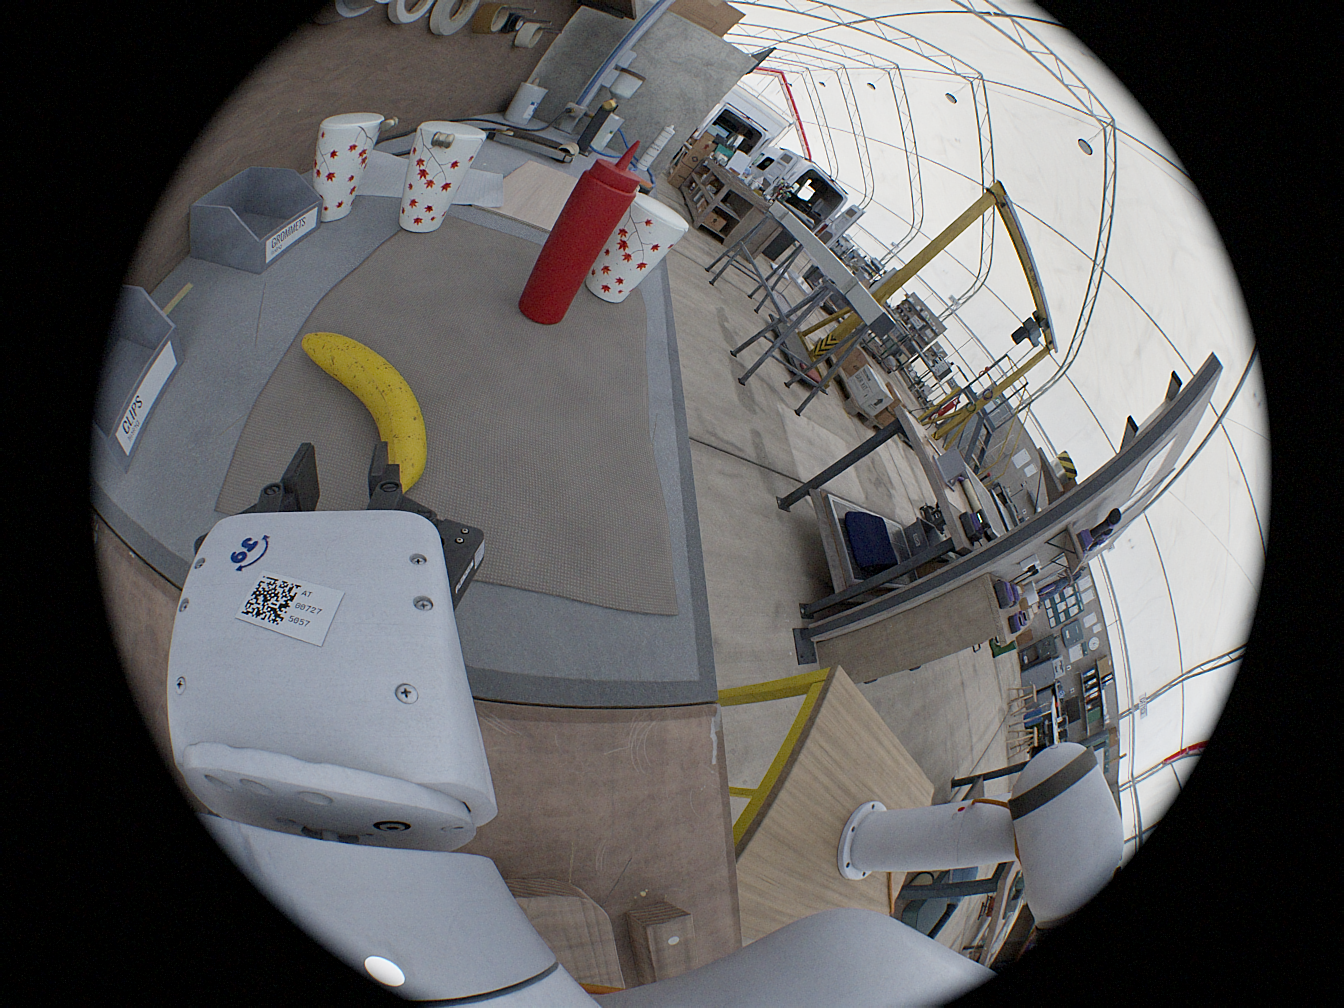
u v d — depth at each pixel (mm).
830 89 8776
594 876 133
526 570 232
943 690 2234
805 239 2605
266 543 60
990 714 2695
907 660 1254
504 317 337
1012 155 3592
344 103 185
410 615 71
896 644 1325
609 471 317
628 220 364
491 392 283
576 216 272
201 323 102
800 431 2753
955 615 1146
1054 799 100
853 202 12658
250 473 128
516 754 164
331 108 167
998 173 4448
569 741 186
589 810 164
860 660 1441
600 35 723
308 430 170
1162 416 439
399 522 100
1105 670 2846
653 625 267
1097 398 4381
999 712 2916
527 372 320
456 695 64
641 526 307
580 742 190
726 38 5978
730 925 134
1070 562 1134
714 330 2825
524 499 258
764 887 208
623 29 710
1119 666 2776
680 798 197
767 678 1405
